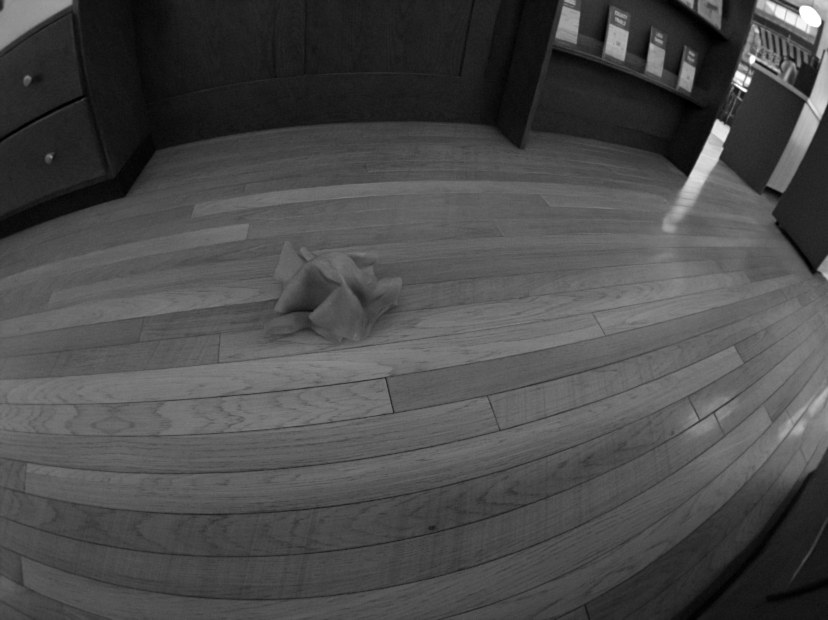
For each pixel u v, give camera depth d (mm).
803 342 713
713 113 1087
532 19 842
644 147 1423
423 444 461
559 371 560
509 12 885
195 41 718
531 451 468
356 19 831
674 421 511
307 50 871
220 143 959
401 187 851
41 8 225
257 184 810
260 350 521
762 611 128
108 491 324
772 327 727
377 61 960
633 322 654
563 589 336
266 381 490
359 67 963
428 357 552
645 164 1298
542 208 875
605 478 443
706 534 368
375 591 327
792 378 603
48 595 166
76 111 479
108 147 622
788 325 753
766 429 501
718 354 628
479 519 400
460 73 1043
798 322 778
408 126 1118
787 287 912
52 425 350
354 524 380
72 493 298
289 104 987
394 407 492
